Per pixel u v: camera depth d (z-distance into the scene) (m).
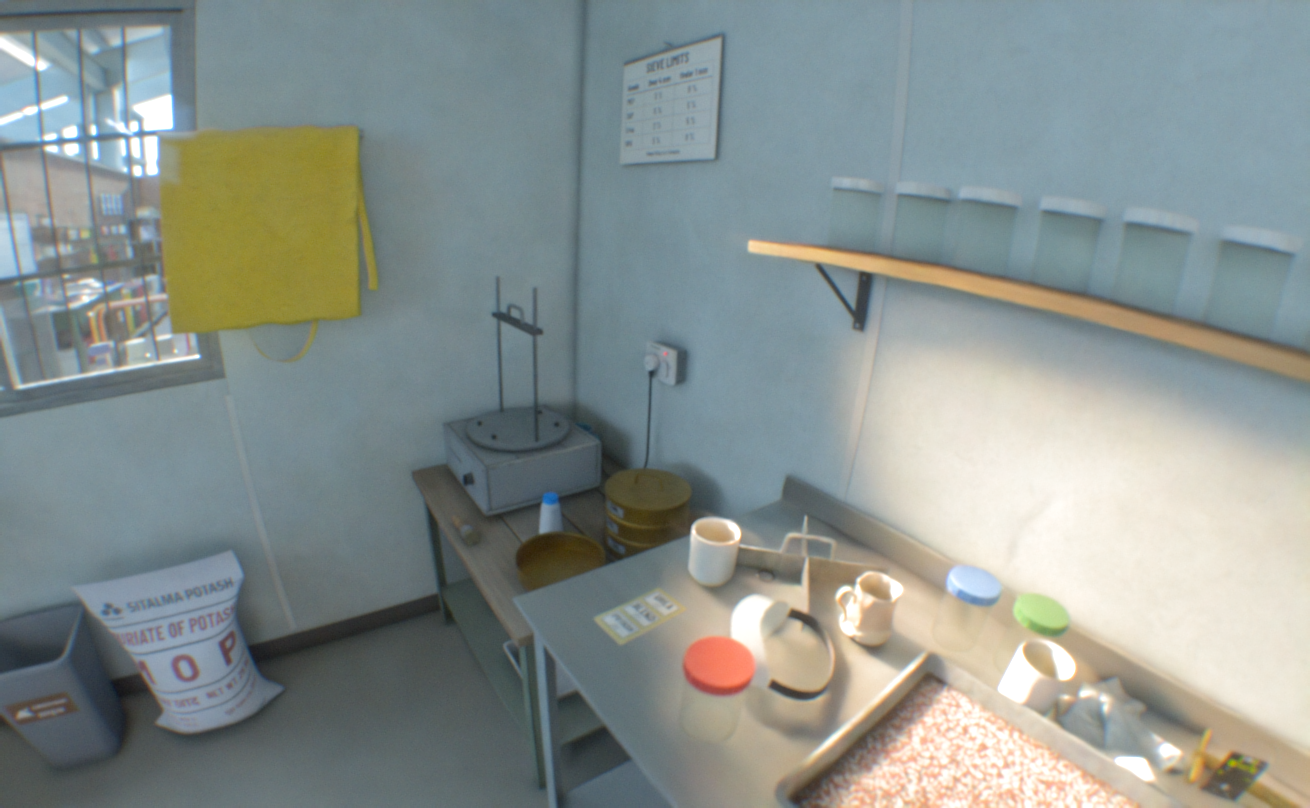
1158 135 0.506
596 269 1.713
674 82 1.235
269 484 1.450
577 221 1.758
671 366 1.407
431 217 1.486
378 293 1.473
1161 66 0.476
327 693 1.504
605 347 1.751
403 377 1.600
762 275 1.160
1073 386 0.677
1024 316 0.723
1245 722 0.475
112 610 1.114
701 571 0.899
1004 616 0.798
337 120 1.242
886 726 0.614
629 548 1.267
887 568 0.891
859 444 1.030
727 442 1.354
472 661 1.717
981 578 0.743
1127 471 0.624
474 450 1.466
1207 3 0.407
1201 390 0.526
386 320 1.513
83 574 1.167
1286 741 0.431
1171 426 0.565
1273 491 0.460
